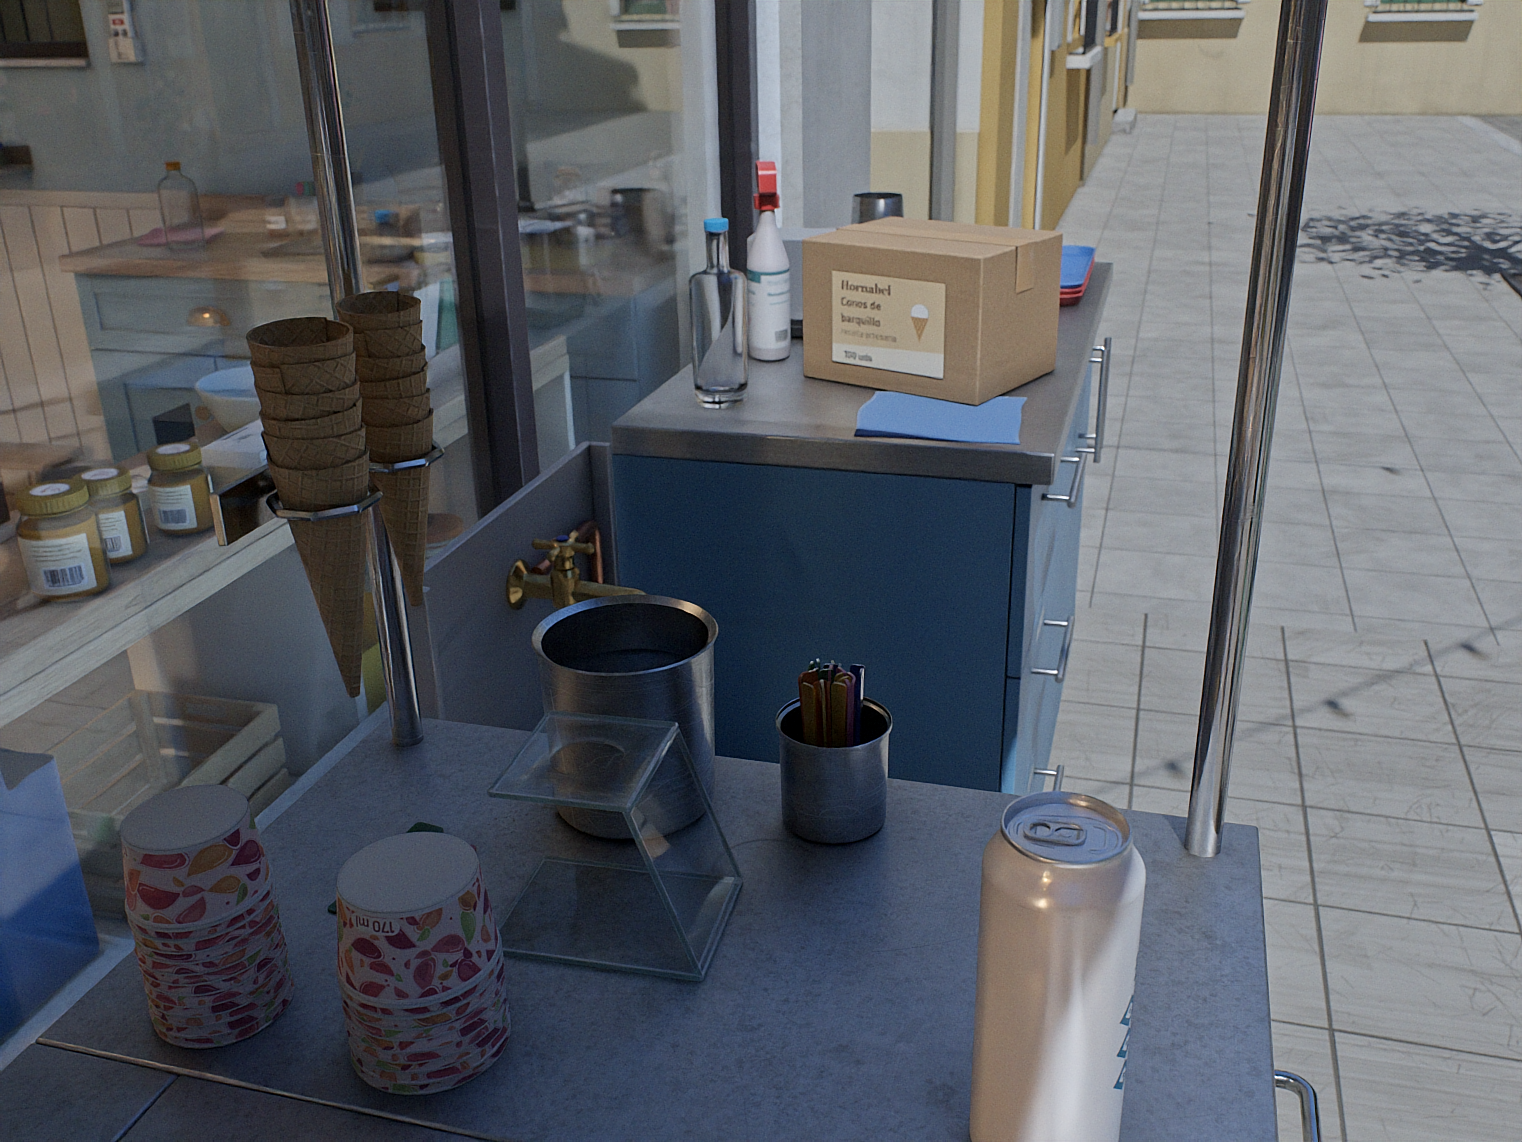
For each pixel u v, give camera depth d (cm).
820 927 79.0
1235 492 75.9
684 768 80.0
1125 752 275.6
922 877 83.2
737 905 81.1
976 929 78.6
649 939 78.3
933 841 86.7
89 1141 65.4
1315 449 446.6
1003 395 185.0
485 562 145.5
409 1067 67.2
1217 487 415.7
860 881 83.0
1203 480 421.6
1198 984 74.0
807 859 85.2
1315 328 595.7
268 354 72.7
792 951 77.1
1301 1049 199.1
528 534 155.0
